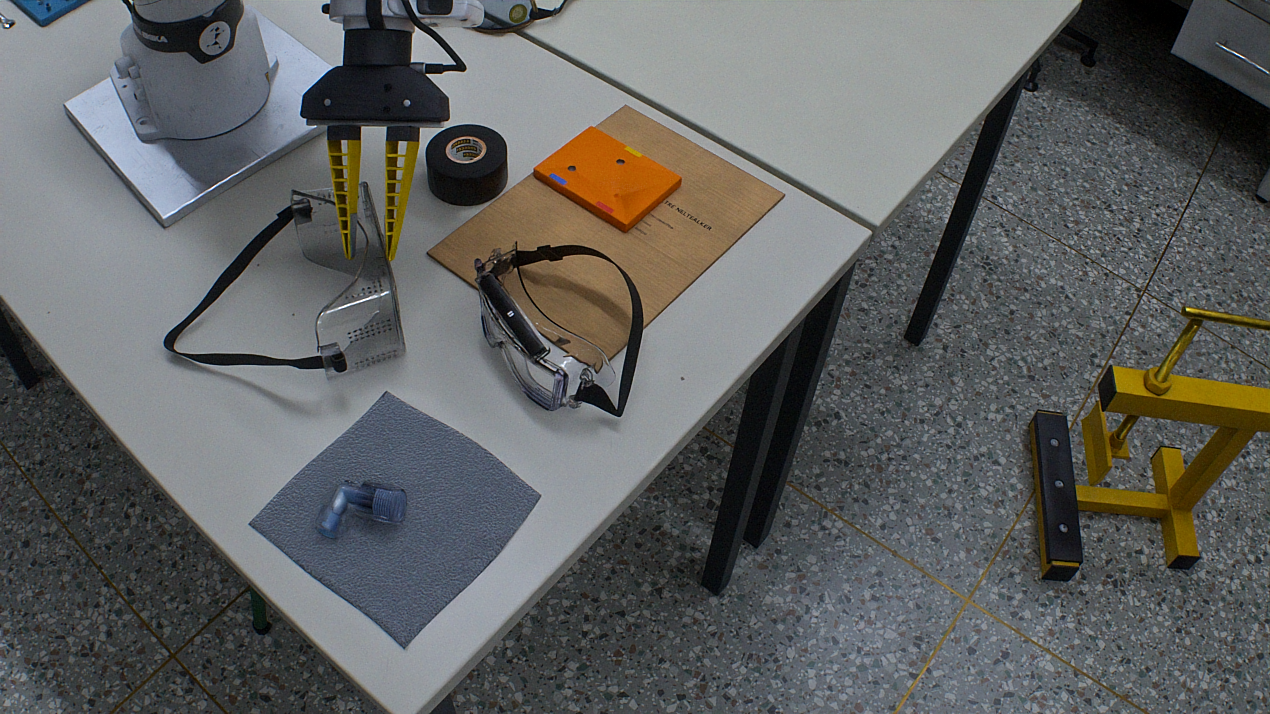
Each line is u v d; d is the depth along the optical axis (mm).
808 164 1112
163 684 1386
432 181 1012
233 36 991
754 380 1212
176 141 1022
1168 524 1739
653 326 944
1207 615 1648
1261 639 1620
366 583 747
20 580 1449
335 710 1408
